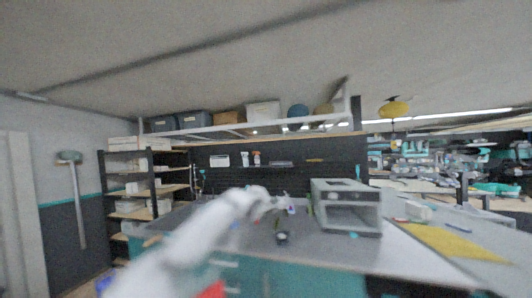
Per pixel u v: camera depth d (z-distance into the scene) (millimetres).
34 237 832
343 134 1044
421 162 2772
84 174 1058
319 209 763
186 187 1459
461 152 2675
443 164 2826
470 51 611
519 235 657
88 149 1088
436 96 1115
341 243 636
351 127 1076
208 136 1490
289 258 558
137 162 1251
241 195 428
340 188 727
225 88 848
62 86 738
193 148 1411
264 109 994
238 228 807
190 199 1453
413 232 711
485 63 702
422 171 2720
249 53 569
